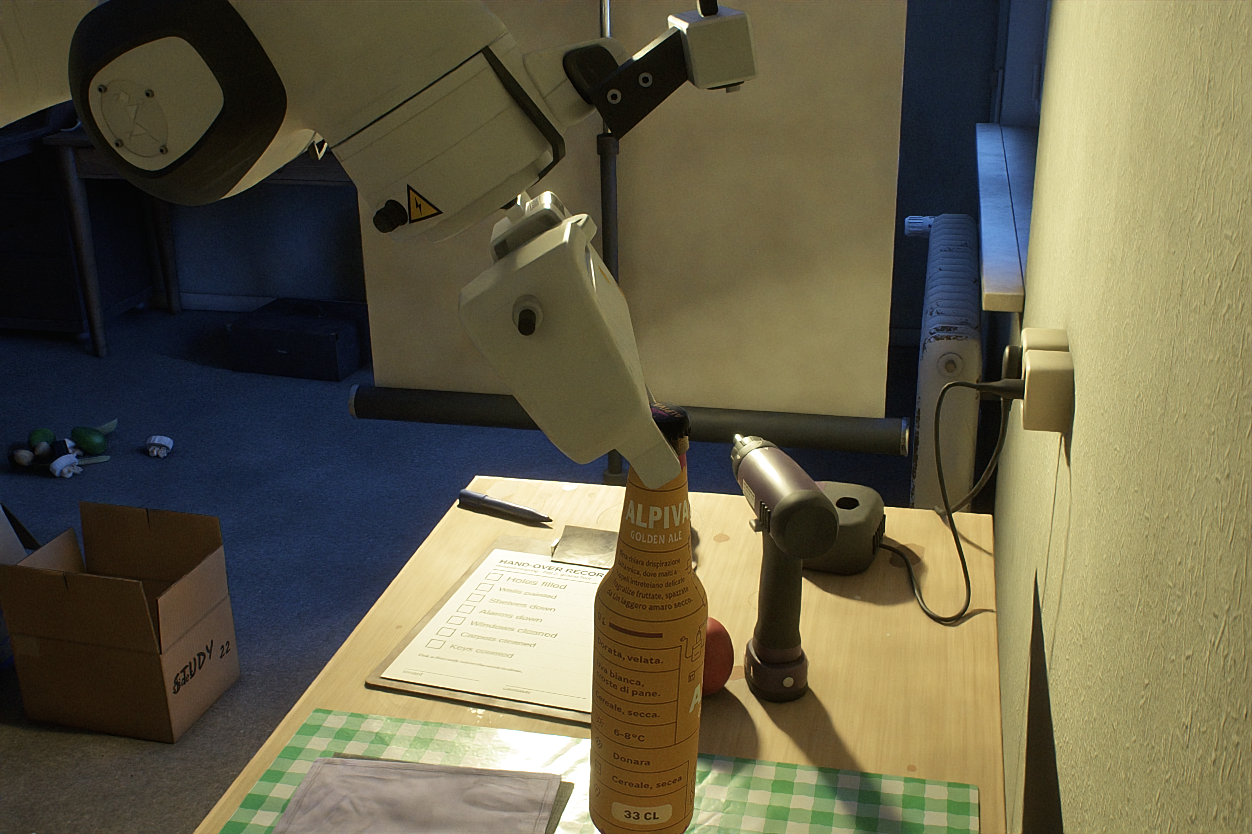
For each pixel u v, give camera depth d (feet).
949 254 9.461
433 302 8.082
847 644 4.363
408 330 8.185
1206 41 2.417
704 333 7.782
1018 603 5.870
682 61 1.845
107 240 15.759
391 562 10.509
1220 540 2.041
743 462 4.026
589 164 7.571
